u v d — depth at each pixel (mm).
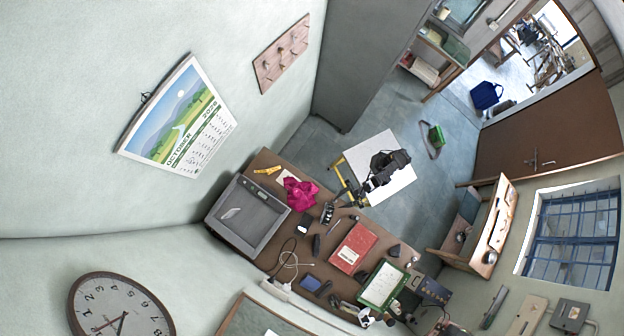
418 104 2275
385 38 836
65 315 163
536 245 933
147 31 293
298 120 1998
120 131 391
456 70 1523
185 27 370
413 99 2286
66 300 193
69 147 265
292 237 1276
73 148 276
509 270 1005
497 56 2266
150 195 652
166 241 782
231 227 1107
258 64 749
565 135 712
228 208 1126
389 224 2021
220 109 731
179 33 369
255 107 1016
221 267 933
